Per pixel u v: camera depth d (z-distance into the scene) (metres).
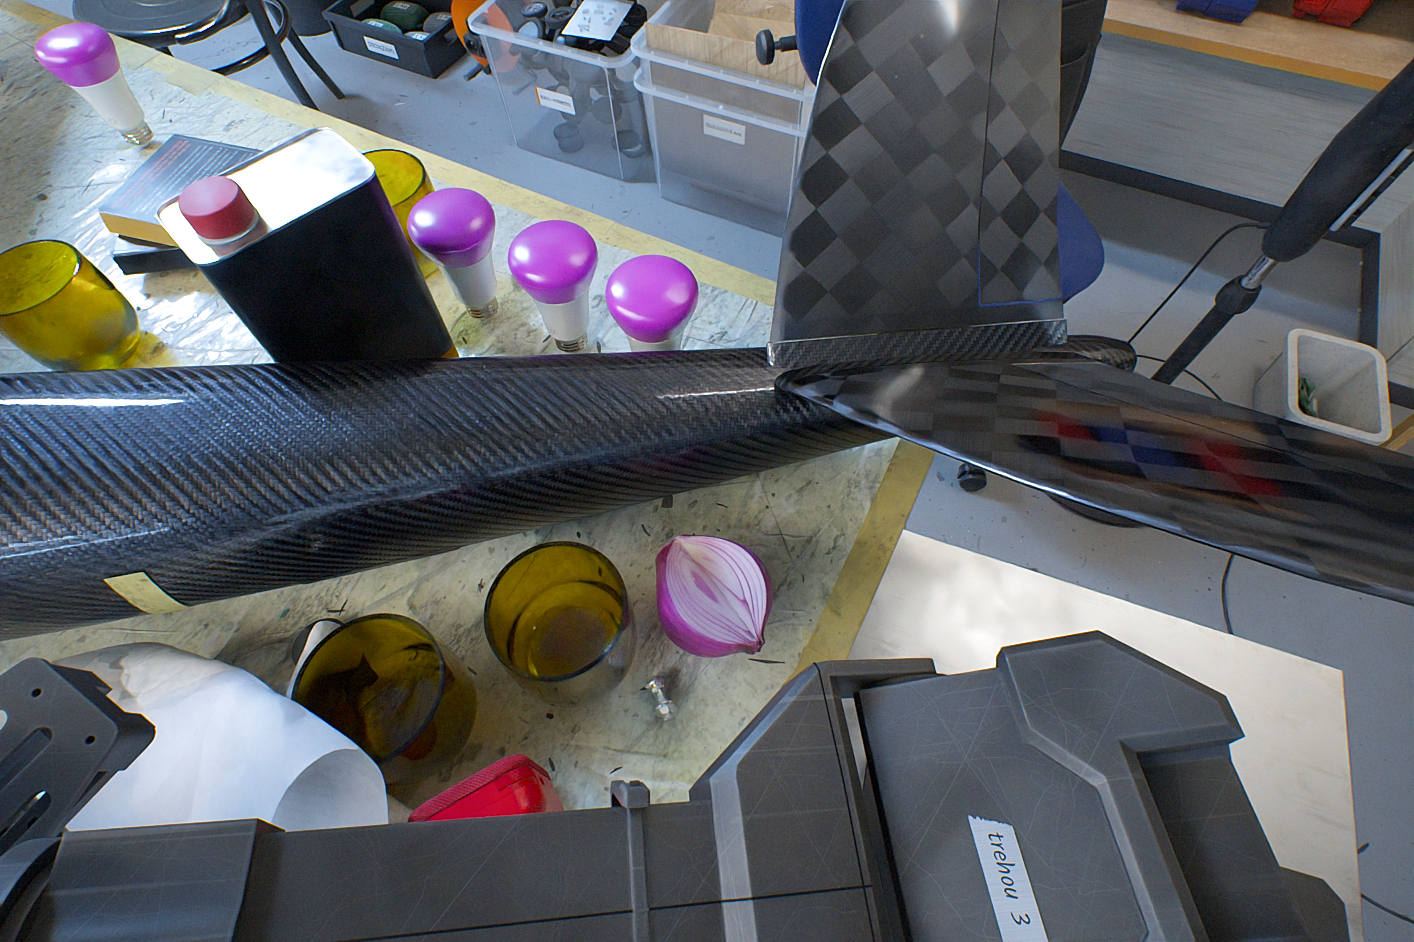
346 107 2.180
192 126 0.757
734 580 0.428
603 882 0.157
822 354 0.445
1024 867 0.166
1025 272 0.472
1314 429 0.334
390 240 0.442
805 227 0.440
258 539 0.382
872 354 0.450
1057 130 0.472
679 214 1.892
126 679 0.386
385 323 0.479
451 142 2.077
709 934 0.156
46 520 0.354
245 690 0.355
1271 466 0.286
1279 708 0.570
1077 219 1.147
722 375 0.436
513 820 0.159
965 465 1.428
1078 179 1.917
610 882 0.157
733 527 0.499
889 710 0.191
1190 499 0.261
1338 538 0.232
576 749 0.427
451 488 0.398
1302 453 0.301
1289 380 1.382
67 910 0.133
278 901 0.143
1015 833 0.169
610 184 1.962
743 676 0.447
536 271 0.482
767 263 1.790
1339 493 0.262
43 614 0.380
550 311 0.520
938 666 0.594
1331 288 1.694
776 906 0.157
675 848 0.163
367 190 0.411
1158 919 0.151
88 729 0.231
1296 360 1.406
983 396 0.375
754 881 0.158
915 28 0.443
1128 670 0.173
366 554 0.419
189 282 0.638
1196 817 0.171
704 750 0.425
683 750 0.425
